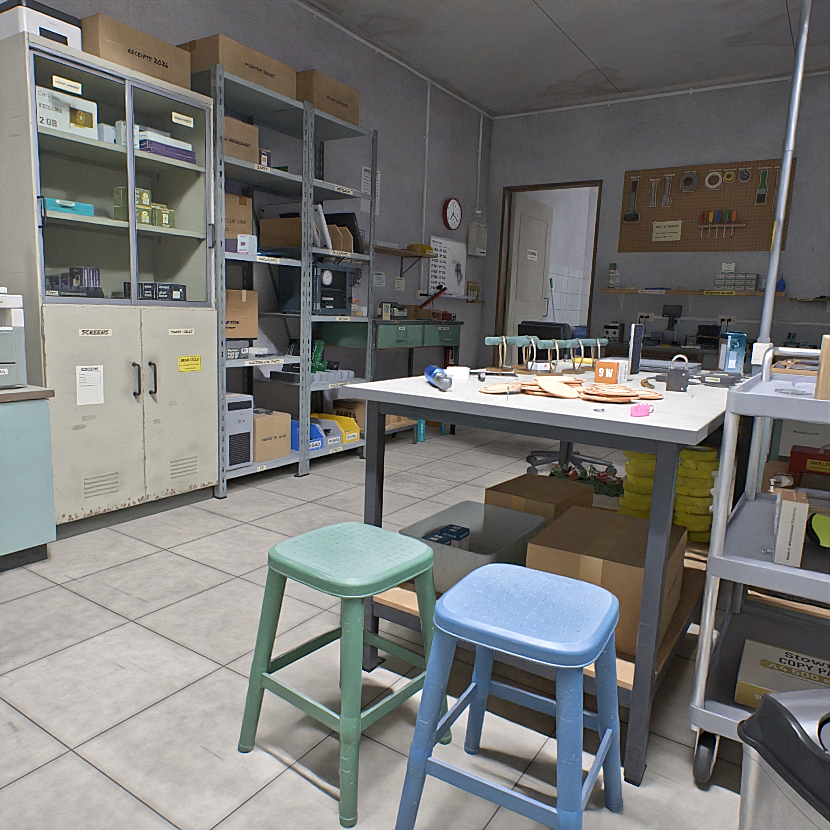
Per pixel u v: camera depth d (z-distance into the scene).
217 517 2.824
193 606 1.996
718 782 1.329
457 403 1.375
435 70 4.805
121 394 2.576
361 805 1.228
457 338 4.760
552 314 7.505
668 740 1.455
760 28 3.899
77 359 2.409
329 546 1.329
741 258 4.799
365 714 1.208
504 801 1.031
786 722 0.934
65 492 2.433
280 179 3.366
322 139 3.897
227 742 1.388
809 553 1.339
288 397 4.026
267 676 1.318
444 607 1.074
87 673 1.619
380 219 4.583
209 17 3.225
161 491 2.789
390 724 1.470
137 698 1.527
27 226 2.270
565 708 0.970
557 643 0.972
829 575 1.225
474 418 1.419
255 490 3.252
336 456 4.057
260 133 3.585
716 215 4.803
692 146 4.895
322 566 1.221
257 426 3.296
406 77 4.633
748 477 1.711
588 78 4.838
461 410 1.371
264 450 3.356
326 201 4.096
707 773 1.289
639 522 1.668
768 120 4.607
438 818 1.204
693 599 1.692
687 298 4.916
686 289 5.031
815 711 0.953
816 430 4.159
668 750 1.421
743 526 1.498
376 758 1.357
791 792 0.913
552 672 1.384
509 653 0.994
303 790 1.260
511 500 2.053
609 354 5.361
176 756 1.339
